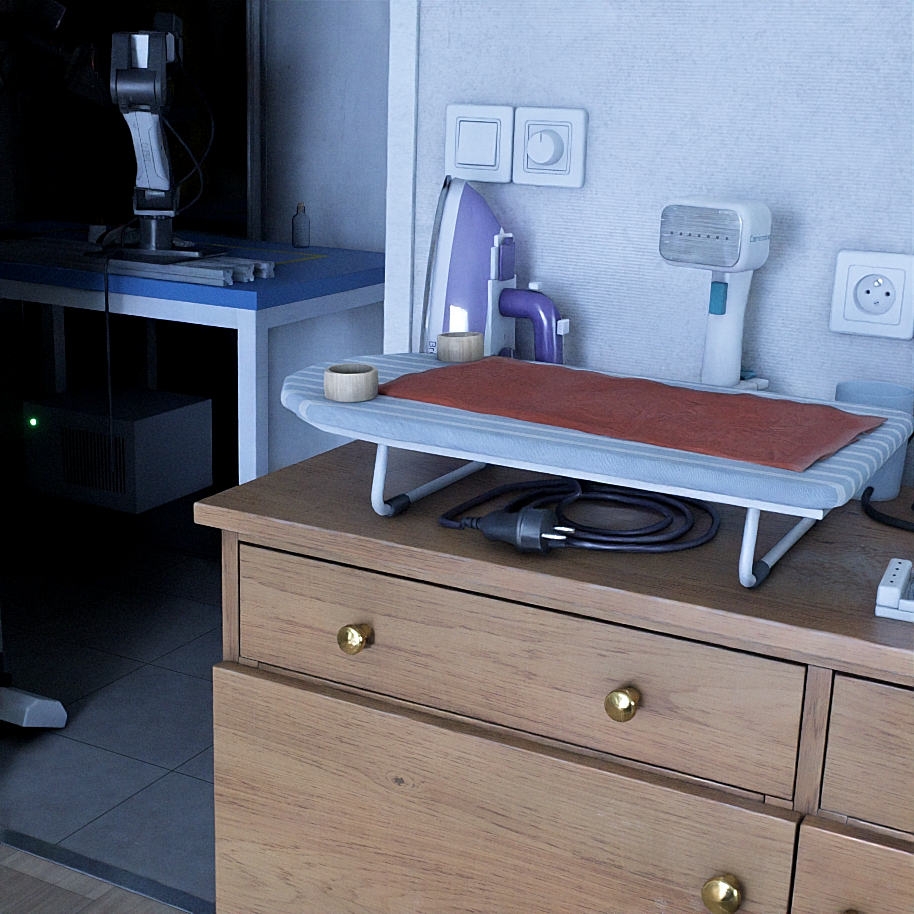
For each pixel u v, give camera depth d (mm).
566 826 1138
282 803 1277
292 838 1281
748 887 1072
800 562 1135
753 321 1416
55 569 3368
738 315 1333
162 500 3117
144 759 2461
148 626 3045
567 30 1442
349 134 3349
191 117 2859
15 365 4026
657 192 1434
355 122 3334
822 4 1320
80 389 3269
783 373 1413
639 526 1213
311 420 1189
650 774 1108
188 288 2620
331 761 1239
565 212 1486
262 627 1269
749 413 1175
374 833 1234
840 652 988
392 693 1216
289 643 1258
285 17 3363
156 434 3064
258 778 1284
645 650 1092
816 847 1039
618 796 1109
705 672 1072
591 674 1119
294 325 3542
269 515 1209
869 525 1237
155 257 2687
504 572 1104
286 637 1258
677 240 1290
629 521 1226
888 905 1022
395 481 1322
